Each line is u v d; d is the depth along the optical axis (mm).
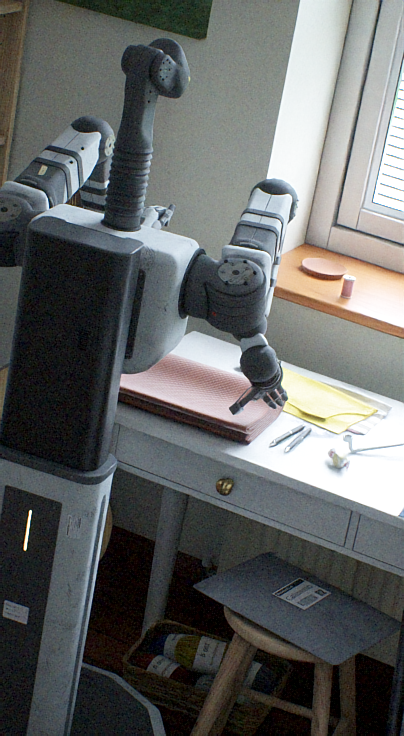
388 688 4063
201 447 3364
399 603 3896
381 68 4026
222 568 4082
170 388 3489
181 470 3444
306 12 3781
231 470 3393
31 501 2972
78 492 2939
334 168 4126
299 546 3973
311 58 3888
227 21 3820
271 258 3044
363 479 3338
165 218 3618
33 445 2957
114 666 4001
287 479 3298
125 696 3448
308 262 4053
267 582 3460
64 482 2941
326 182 4145
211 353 3800
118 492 4279
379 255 4133
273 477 3310
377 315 3823
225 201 3938
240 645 3407
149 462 3473
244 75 3836
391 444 3464
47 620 3037
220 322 2973
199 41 3863
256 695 3687
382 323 3797
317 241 4196
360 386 3909
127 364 2980
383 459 3438
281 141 3885
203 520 4189
